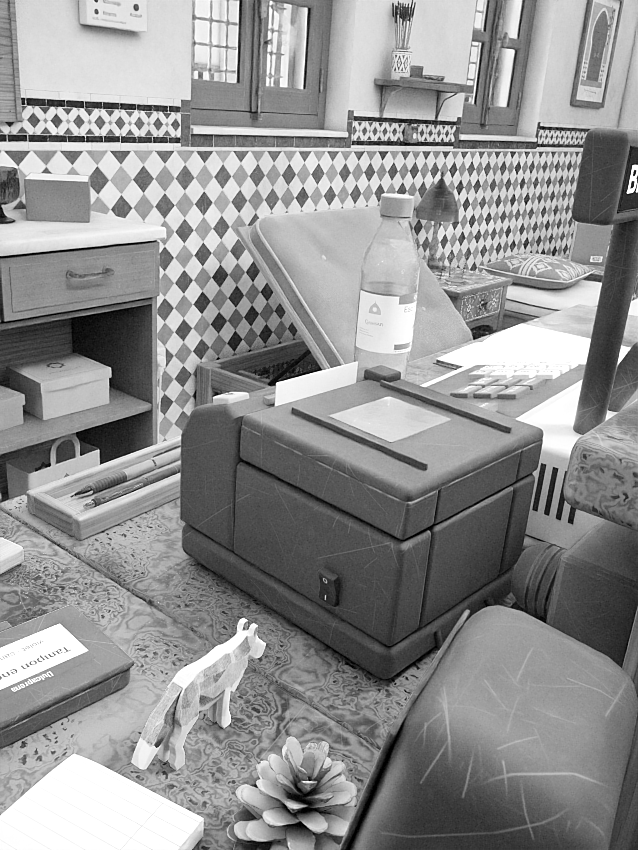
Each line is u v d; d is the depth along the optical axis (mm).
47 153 2198
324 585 467
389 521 426
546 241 4843
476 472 458
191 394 2891
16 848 336
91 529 593
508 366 867
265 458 484
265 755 410
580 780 211
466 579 491
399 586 435
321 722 435
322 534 464
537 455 512
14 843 338
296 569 487
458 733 217
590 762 218
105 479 648
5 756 398
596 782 214
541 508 593
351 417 500
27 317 1842
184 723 391
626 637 340
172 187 2560
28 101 2115
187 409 2896
